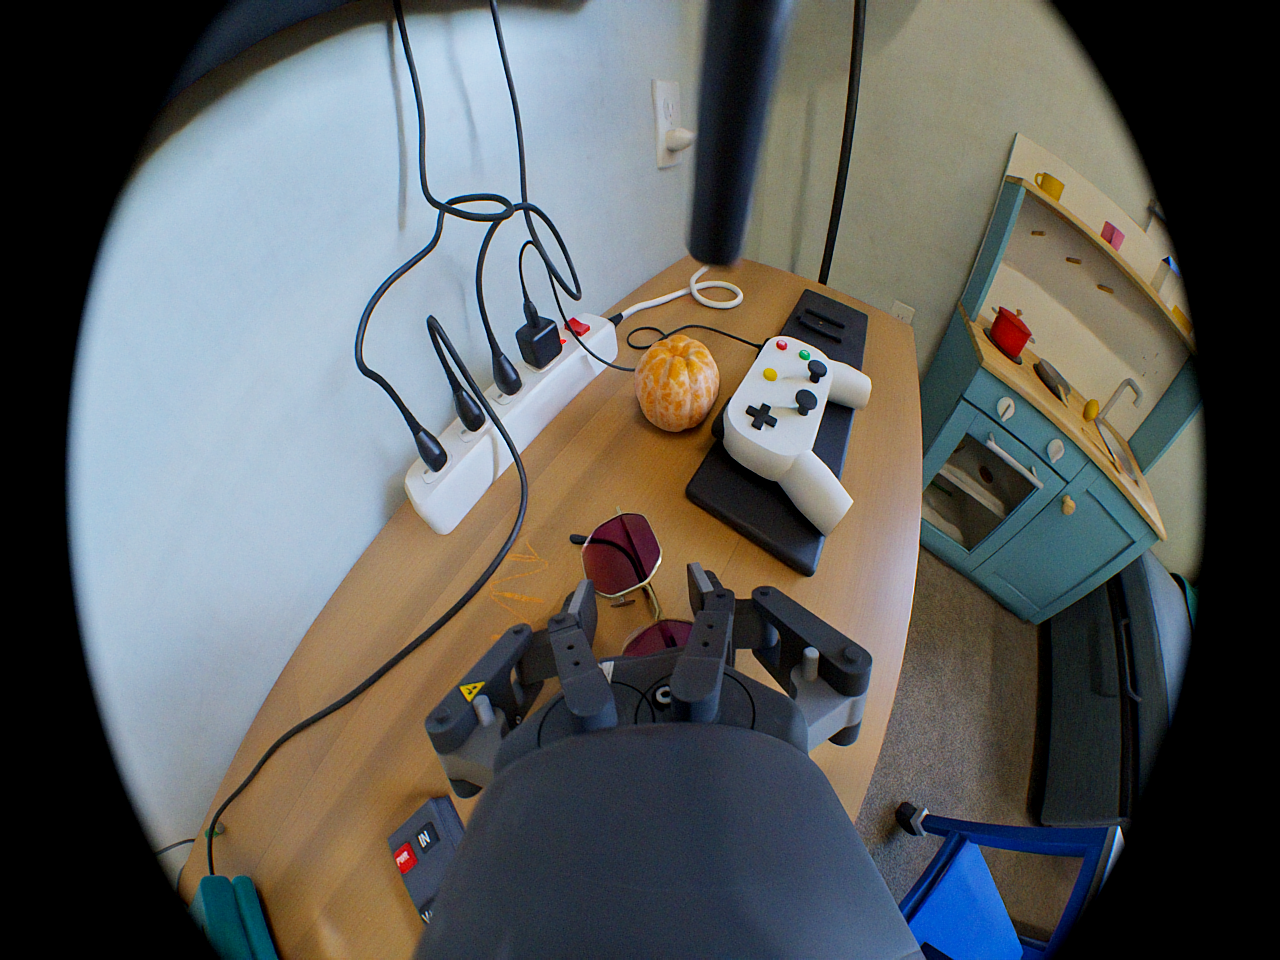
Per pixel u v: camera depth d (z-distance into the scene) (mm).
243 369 96
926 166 355
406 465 245
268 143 55
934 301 516
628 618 170
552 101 200
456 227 198
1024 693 349
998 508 430
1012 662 408
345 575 213
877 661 132
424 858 84
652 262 434
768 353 220
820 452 202
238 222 61
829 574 166
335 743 123
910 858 287
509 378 227
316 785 103
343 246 131
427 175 157
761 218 723
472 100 150
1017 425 314
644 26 209
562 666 81
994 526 477
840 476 189
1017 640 429
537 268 285
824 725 60
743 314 339
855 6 172
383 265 163
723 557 183
